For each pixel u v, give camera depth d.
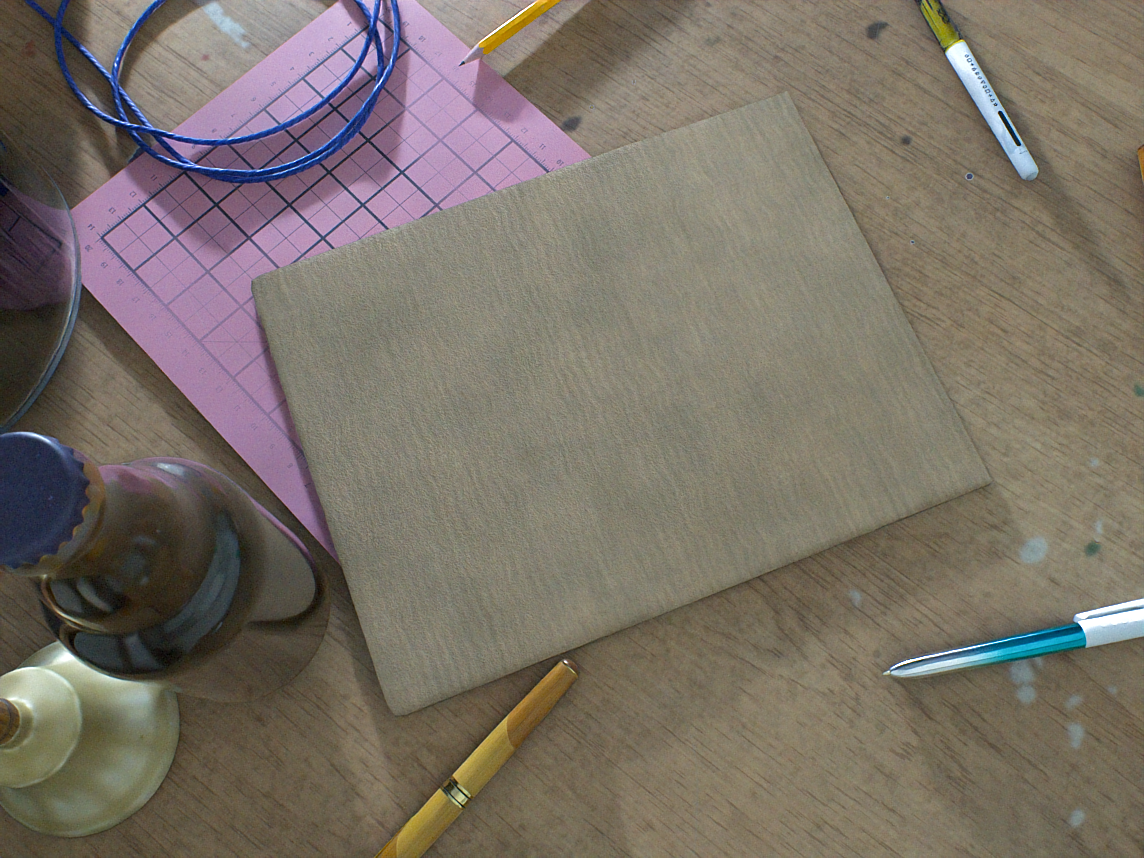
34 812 0.452
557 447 0.499
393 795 0.463
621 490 0.493
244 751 0.470
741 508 0.490
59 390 0.521
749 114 0.552
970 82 0.550
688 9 0.578
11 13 0.587
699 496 0.491
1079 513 0.492
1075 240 0.532
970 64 0.551
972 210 0.538
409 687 0.469
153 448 0.512
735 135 0.548
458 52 0.569
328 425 0.505
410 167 0.550
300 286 0.527
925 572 0.485
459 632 0.475
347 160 0.552
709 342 0.513
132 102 0.566
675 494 0.492
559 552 0.485
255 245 0.539
